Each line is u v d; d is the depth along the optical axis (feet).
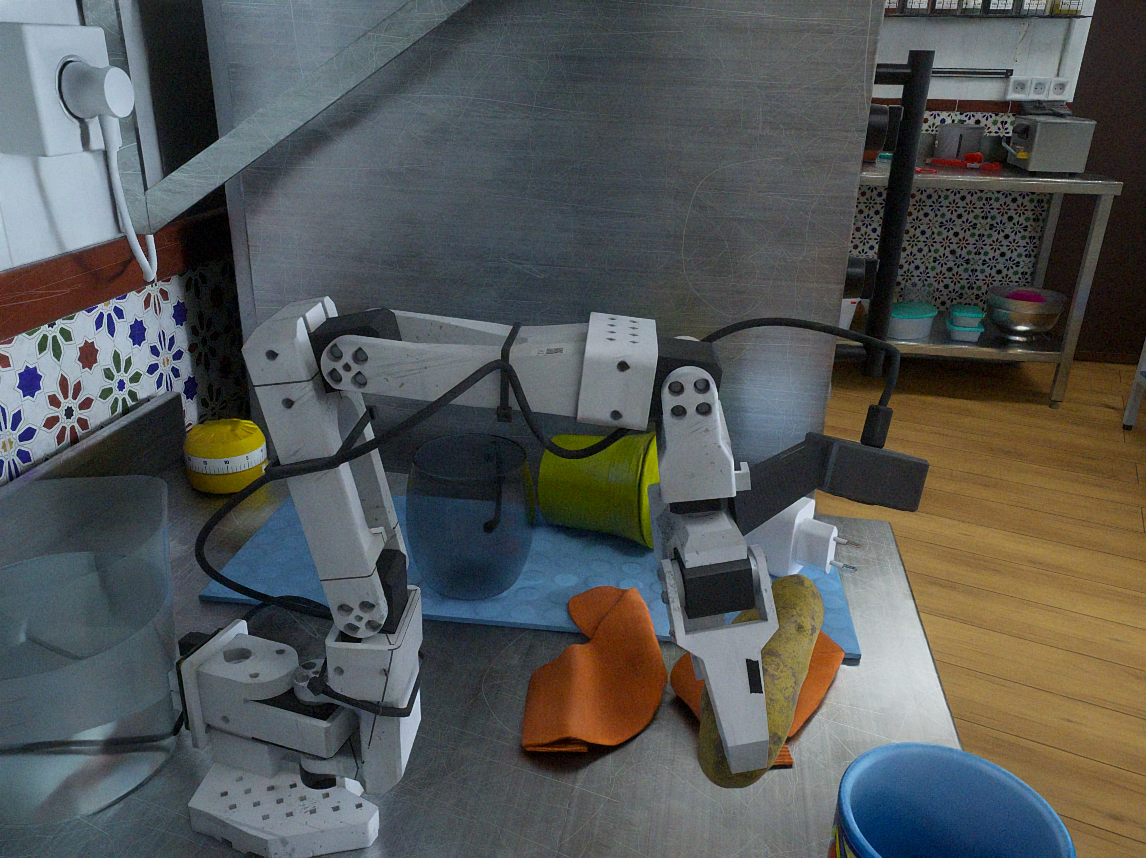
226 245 3.078
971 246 13.034
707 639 1.264
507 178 2.584
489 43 2.461
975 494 9.447
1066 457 10.396
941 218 12.961
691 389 1.185
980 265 13.108
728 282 2.591
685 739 1.735
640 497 2.198
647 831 1.530
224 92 2.659
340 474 1.261
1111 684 6.644
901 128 2.775
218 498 2.588
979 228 12.931
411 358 1.189
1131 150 12.582
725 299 2.610
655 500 1.382
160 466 2.726
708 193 2.511
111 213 2.550
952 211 12.905
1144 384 10.813
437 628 2.040
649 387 1.183
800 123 2.410
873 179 11.099
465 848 1.488
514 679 1.883
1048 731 6.157
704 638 1.264
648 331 1.256
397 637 1.387
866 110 2.375
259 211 2.739
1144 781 5.770
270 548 2.311
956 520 8.904
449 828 1.525
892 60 12.345
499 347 1.235
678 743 1.724
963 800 1.272
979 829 1.270
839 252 2.513
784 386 2.676
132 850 1.473
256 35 2.553
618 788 1.616
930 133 12.543
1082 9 11.806
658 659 1.889
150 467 2.678
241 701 1.489
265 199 2.722
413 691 1.459
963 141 11.932
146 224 2.552
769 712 1.306
